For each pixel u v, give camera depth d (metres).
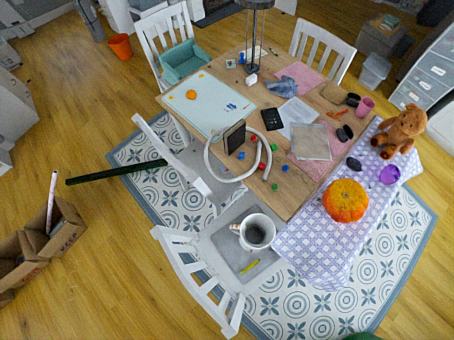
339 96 1.028
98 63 2.390
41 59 2.616
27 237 1.335
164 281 1.404
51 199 1.362
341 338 1.186
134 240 1.523
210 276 1.412
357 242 0.754
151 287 1.387
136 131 1.908
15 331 1.236
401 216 1.504
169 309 1.326
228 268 1.017
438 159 1.697
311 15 2.685
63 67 2.450
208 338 1.243
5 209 1.637
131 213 1.606
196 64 1.466
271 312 1.300
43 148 1.901
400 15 2.828
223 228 1.092
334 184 0.775
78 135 1.934
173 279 1.409
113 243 1.514
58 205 1.363
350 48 0.978
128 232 1.547
